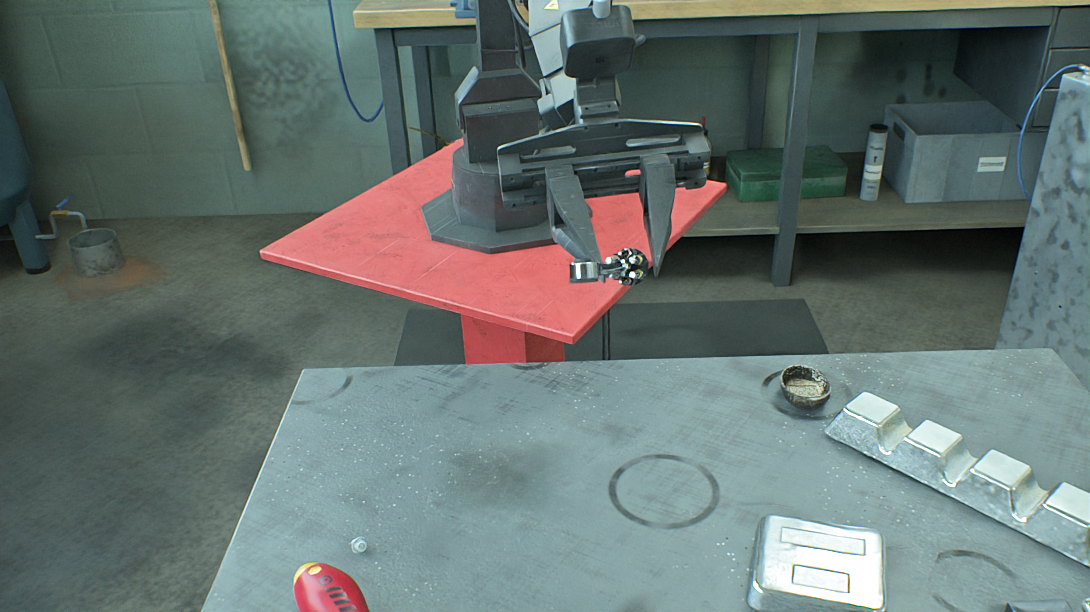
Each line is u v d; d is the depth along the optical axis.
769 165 2.936
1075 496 0.690
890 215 2.823
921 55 3.174
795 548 0.669
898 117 2.932
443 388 0.891
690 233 2.783
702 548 0.700
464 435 0.827
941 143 2.799
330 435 0.833
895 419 0.786
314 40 3.141
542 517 0.734
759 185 2.912
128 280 3.038
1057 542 0.683
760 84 3.122
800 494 0.748
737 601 0.655
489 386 0.892
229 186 3.410
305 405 0.874
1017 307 2.160
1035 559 0.680
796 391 0.856
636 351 2.570
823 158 2.973
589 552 0.700
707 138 3.322
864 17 2.458
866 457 0.784
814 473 0.769
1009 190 2.878
